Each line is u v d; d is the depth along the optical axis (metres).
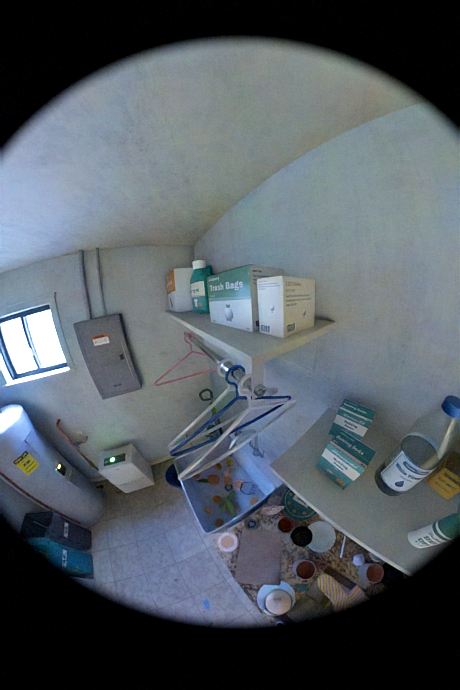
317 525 0.295
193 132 0.176
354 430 0.256
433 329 0.163
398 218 0.164
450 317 0.129
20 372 0.482
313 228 0.344
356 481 0.175
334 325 0.362
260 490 0.731
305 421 0.525
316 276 0.386
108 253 0.783
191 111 0.114
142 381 1.120
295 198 0.349
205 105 0.104
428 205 0.101
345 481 0.167
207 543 0.506
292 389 0.563
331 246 0.321
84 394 0.816
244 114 0.135
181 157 0.258
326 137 0.170
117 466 0.766
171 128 0.149
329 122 0.121
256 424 0.890
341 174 0.213
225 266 0.793
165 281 1.030
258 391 0.250
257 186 0.446
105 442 0.928
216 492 0.726
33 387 0.523
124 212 0.459
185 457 0.816
